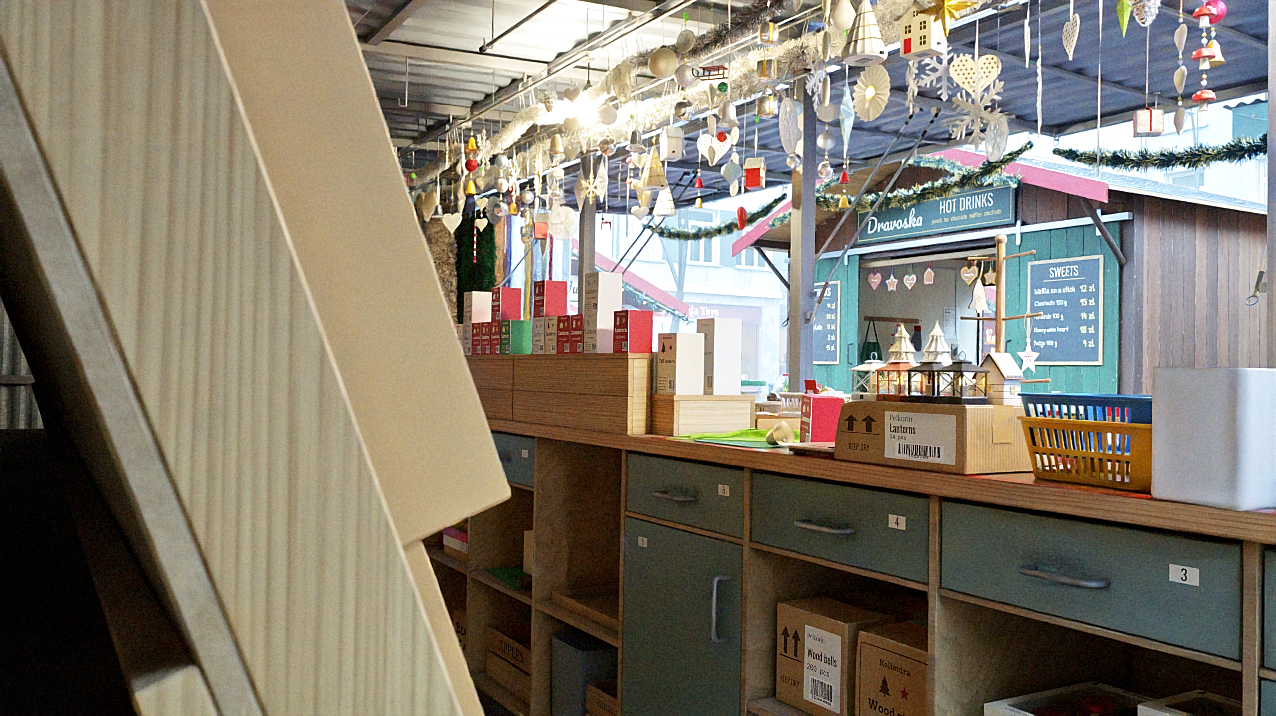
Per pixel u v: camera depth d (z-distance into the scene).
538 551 3.027
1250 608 1.266
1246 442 1.255
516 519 3.548
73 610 1.297
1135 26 3.032
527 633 3.505
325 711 0.345
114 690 0.983
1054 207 6.614
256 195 0.335
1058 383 6.504
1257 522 1.240
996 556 1.603
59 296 0.307
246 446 0.333
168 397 0.322
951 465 1.663
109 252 0.314
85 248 0.310
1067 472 1.554
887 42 2.775
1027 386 6.703
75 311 0.309
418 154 5.704
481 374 3.369
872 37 2.088
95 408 0.312
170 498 0.322
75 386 0.378
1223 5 2.177
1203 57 1.853
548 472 3.045
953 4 1.919
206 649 0.327
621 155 4.823
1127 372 6.134
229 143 0.331
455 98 4.415
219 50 0.330
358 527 0.351
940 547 1.705
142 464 0.318
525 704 3.153
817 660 2.046
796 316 3.515
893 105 4.041
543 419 2.960
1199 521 1.301
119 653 0.364
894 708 1.848
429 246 5.248
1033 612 1.539
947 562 1.687
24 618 1.252
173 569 0.322
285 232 0.340
